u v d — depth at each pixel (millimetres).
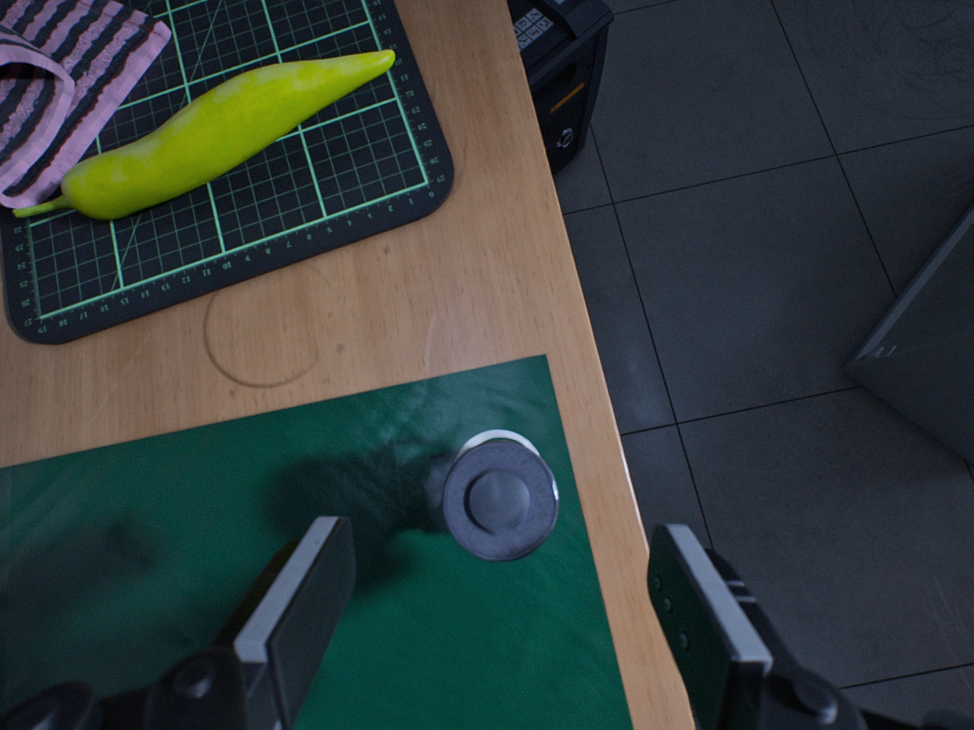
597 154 1184
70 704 62
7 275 205
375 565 170
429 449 178
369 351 189
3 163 202
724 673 72
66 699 62
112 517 181
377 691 161
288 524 176
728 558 964
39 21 230
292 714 79
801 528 966
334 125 210
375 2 223
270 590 83
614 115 1205
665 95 1207
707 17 1248
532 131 206
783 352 1045
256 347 193
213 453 183
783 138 1157
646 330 1078
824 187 1122
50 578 178
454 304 191
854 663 908
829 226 1100
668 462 1012
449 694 160
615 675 157
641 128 1191
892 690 894
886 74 1175
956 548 938
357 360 189
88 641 172
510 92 211
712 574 87
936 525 949
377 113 210
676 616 92
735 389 1035
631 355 1068
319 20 223
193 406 190
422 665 162
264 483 180
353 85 173
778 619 933
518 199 199
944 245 1046
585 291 1109
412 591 167
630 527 168
